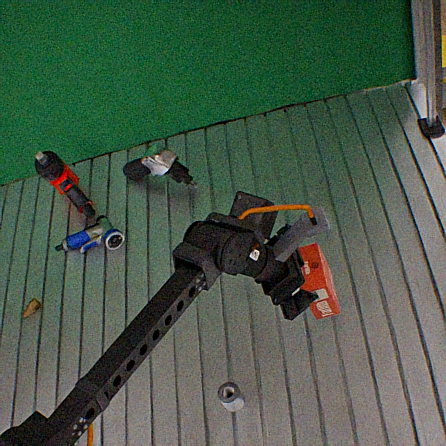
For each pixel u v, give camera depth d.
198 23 1.455
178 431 1.273
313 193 1.498
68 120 1.695
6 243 1.729
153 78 1.597
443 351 1.183
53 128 1.712
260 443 1.199
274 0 1.406
